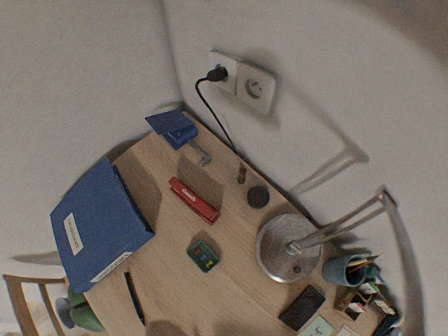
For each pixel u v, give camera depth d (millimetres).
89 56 230
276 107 274
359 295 242
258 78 240
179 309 284
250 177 443
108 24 205
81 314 316
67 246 279
